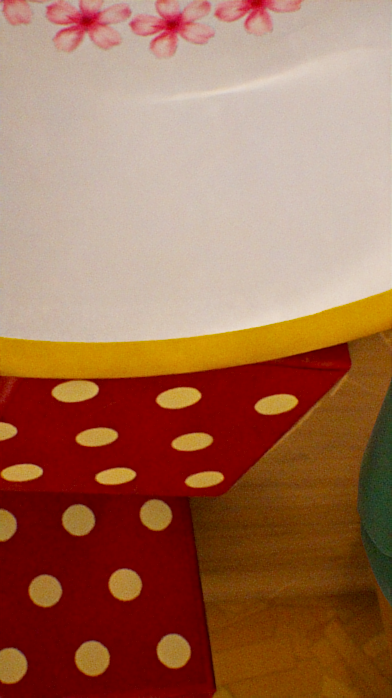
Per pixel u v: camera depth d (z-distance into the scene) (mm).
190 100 260
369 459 93
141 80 255
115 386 335
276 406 360
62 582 412
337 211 264
